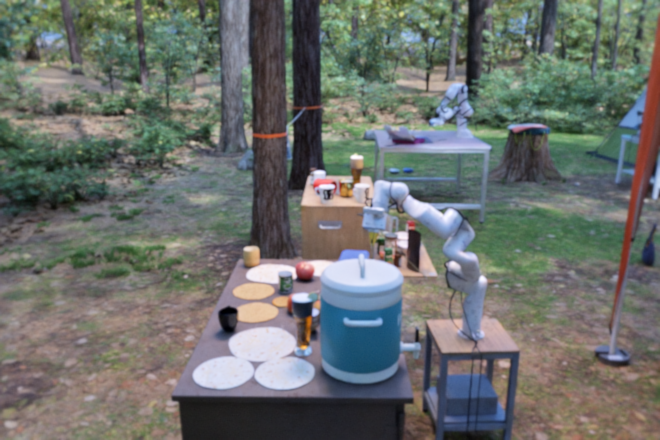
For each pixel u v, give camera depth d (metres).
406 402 1.708
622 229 6.442
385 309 1.717
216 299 4.517
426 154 11.742
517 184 8.835
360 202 3.035
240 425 1.759
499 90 17.286
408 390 1.741
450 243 2.492
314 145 8.285
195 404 1.740
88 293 4.632
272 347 1.997
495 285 4.808
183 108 19.378
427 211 2.442
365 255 2.740
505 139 14.072
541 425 2.948
